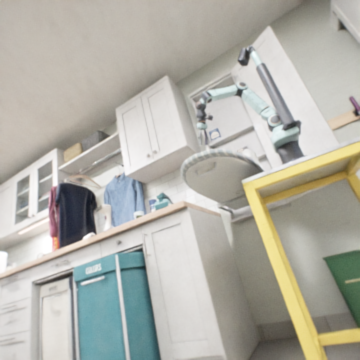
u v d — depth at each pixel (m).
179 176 2.246
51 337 1.814
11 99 2.299
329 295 1.479
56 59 2.035
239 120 2.076
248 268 1.750
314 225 1.611
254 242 1.775
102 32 1.916
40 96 2.343
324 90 1.798
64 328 1.775
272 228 1.224
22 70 2.056
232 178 1.162
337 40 1.843
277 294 1.618
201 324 1.230
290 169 0.924
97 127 2.952
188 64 2.394
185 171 0.976
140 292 1.387
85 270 1.390
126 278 1.331
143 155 2.118
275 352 1.350
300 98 1.521
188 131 2.091
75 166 2.758
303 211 1.665
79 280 1.410
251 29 2.195
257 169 1.127
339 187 1.595
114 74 2.304
